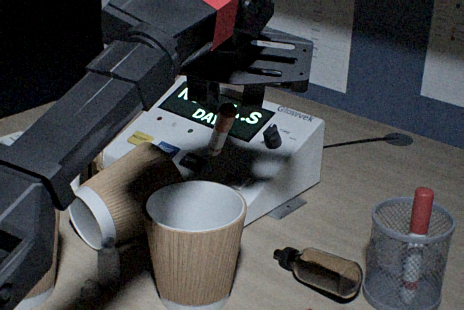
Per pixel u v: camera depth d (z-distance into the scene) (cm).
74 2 463.3
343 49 120.0
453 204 96.6
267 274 81.9
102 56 50.5
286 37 67.3
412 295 76.3
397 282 80.6
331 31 120.4
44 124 46.6
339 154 109.1
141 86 48.2
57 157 44.1
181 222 78.8
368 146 111.7
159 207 76.4
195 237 69.1
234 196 75.7
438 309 77.0
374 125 118.8
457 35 106.2
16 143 45.7
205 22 55.0
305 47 66.8
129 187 83.2
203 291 73.2
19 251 38.6
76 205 84.3
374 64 117.1
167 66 50.1
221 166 94.6
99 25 420.6
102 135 46.6
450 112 111.1
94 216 81.6
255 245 87.0
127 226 83.1
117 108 47.1
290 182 94.7
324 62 123.3
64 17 433.4
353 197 97.7
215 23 54.5
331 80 123.6
